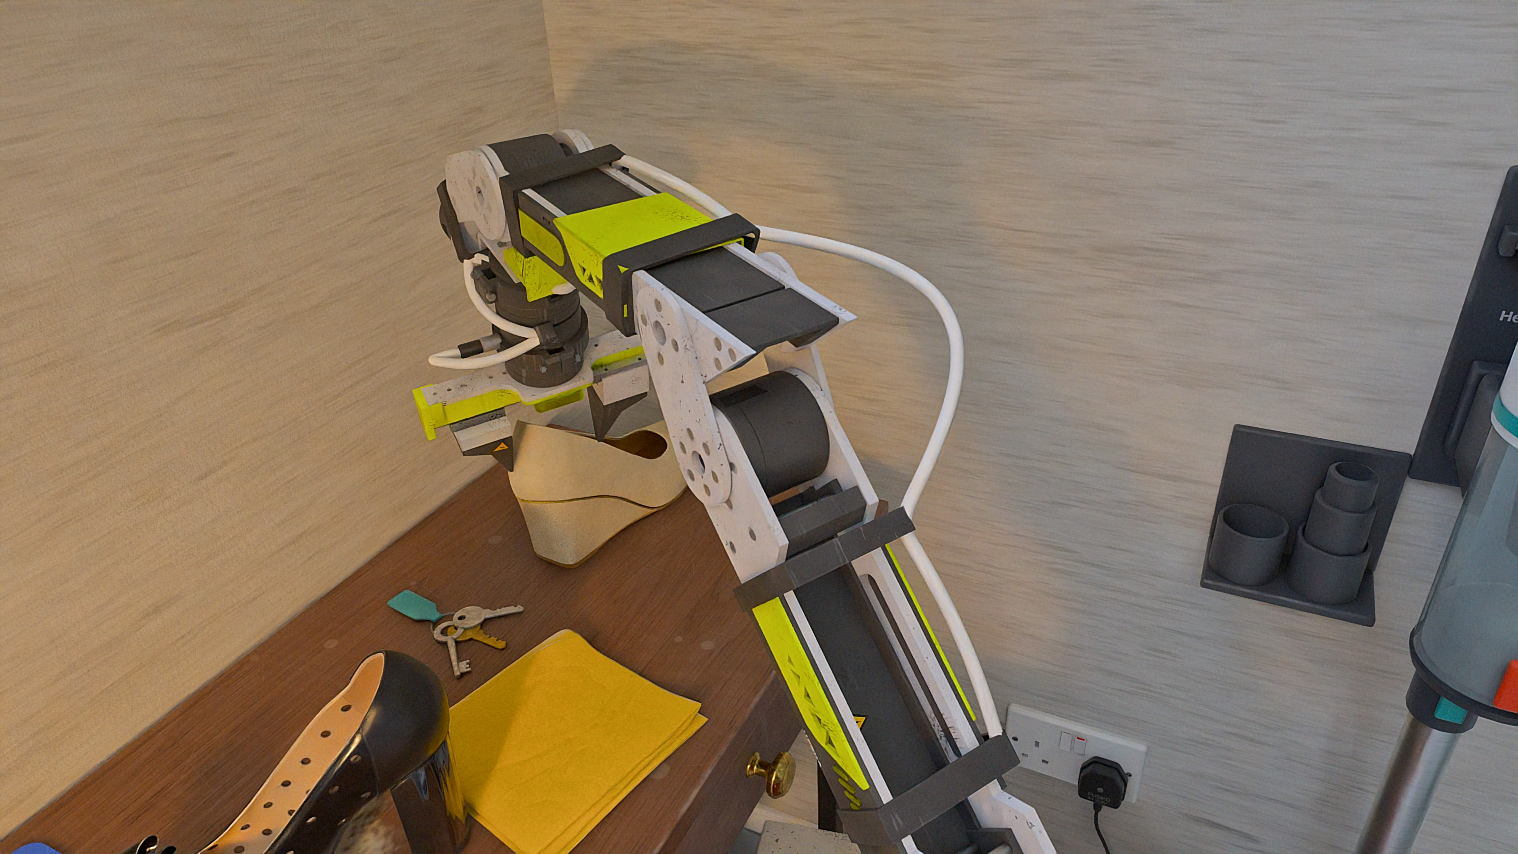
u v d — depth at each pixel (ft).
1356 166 2.387
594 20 3.113
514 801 2.073
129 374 2.199
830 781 1.551
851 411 3.363
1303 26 2.306
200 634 2.487
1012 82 2.647
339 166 2.593
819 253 3.140
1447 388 2.492
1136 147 2.585
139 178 2.137
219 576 2.504
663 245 1.626
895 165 2.896
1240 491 2.854
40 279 1.999
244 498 2.526
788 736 2.704
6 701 2.096
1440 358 2.497
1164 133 2.540
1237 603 3.057
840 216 3.049
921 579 3.564
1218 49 2.402
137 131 2.115
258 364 2.488
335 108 2.548
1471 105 2.235
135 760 2.246
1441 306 2.444
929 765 1.614
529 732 2.244
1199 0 2.373
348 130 2.596
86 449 2.146
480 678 2.426
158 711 2.422
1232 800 3.406
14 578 2.064
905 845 1.446
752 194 3.149
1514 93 2.191
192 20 2.175
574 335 2.290
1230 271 2.623
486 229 2.028
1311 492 2.764
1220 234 2.592
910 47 2.722
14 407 2.001
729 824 2.429
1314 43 2.311
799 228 3.130
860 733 1.478
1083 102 2.591
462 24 2.881
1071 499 3.146
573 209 1.793
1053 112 2.636
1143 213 2.652
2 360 1.965
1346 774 3.163
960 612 3.555
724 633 2.528
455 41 2.870
